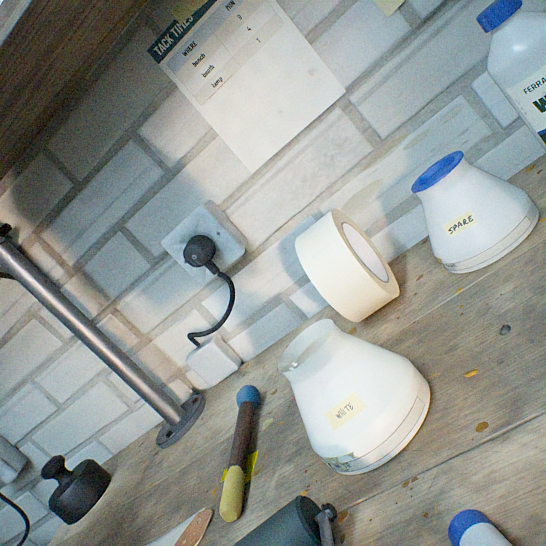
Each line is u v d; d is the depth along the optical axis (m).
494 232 0.436
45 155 0.679
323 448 0.358
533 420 0.282
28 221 0.723
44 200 0.705
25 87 0.520
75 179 0.686
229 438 0.564
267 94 0.593
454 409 0.335
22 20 0.415
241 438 0.496
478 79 0.552
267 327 0.726
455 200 0.447
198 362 0.735
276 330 0.725
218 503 0.466
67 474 0.741
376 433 0.335
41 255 0.744
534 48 0.414
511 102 0.459
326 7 0.549
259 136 0.615
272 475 0.436
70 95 0.640
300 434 0.456
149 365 0.790
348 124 0.593
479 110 0.565
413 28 0.545
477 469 0.283
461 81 0.557
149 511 0.565
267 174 0.635
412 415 0.342
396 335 0.472
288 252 0.673
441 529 0.269
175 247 0.649
